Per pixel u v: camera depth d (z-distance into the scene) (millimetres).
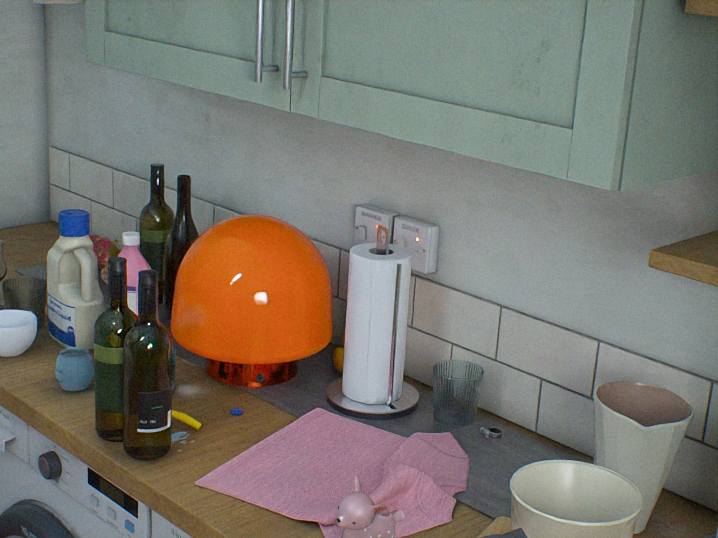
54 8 2845
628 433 1570
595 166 1412
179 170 2582
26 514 2066
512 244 1927
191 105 2507
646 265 1746
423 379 2123
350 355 1978
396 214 2099
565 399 1891
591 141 1410
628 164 1412
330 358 2214
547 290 1890
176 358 2178
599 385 1654
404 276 1931
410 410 1989
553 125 1448
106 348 1777
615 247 1780
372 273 1910
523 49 1469
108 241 2631
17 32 2847
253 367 2056
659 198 1709
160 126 2605
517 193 1900
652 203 1719
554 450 1888
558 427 1911
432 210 2045
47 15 2875
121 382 1794
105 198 2811
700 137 1519
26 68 2889
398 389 2000
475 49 1525
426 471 1782
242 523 1617
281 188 2336
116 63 2132
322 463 1796
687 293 1703
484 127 1527
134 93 2657
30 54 2887
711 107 1519
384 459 1815
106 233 2835
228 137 2432
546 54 1445
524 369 1943
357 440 1873
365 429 1914
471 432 1935
